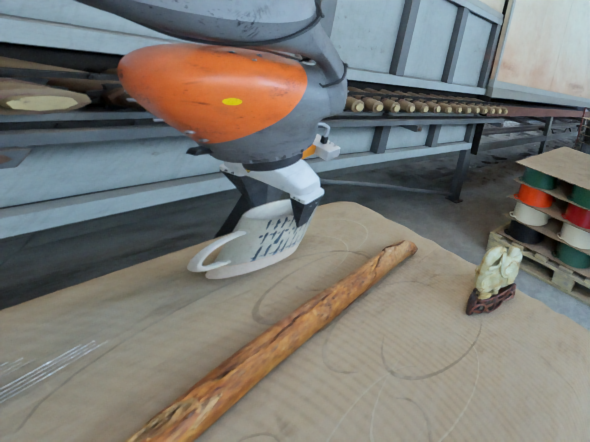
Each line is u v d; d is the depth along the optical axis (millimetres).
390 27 1990
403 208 2598
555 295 2027
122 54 1322
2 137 1084
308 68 604
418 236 938
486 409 560
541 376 618
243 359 566
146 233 2168
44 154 1377
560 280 2088
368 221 941
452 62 2460
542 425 564
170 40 1396
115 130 1140
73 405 611
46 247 2141
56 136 1109
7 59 1256
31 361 670
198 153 593
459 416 548
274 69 557
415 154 2357
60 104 1048
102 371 638
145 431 546
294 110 572
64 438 585
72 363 656
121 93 1136
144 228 2207
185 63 520
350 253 805
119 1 447
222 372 558
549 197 2289
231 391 552
